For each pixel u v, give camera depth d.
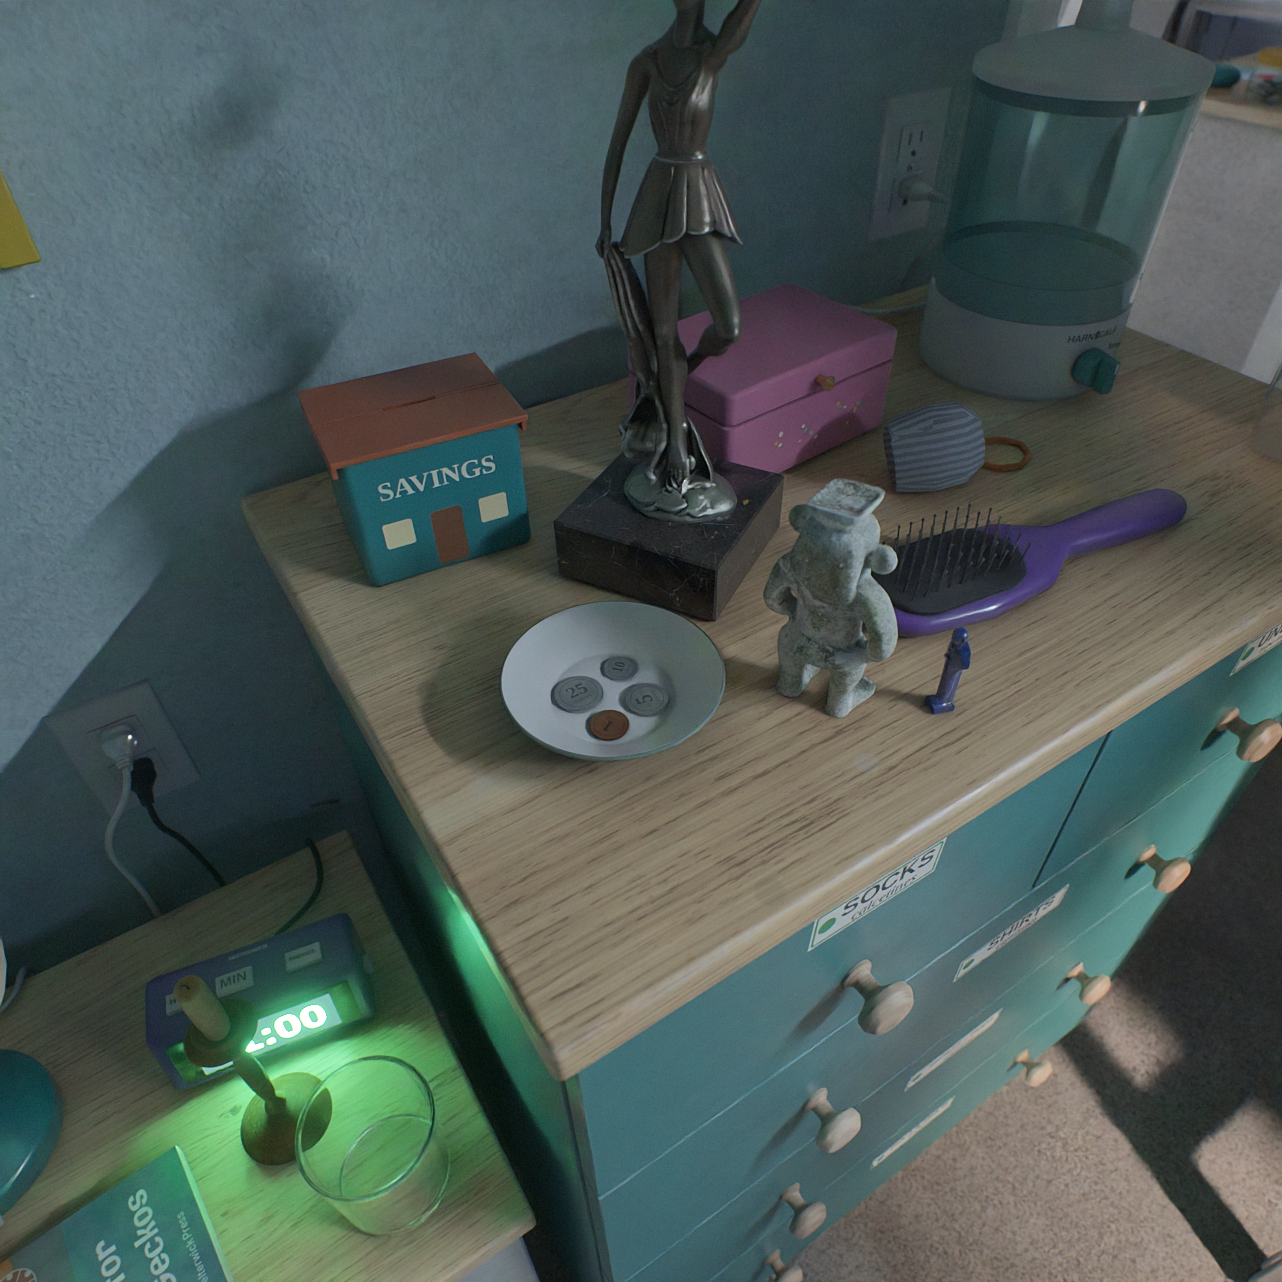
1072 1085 1.164
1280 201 1.827
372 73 0.524
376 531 0.508
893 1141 0.892
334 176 0.544
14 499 0.549
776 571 0.422
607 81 0.600
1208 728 0.627
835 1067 0.602
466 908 0.381
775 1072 0.536
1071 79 0.549
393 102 0.538
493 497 0.529
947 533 0.529
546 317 0.675
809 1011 0.500
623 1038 0.354
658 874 0.389
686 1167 0.544
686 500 0.507
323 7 0.493
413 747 0.443
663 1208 0.569
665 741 0.415
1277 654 0.613
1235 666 0.570
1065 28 0.586
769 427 0.574
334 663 0.488
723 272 0.410
